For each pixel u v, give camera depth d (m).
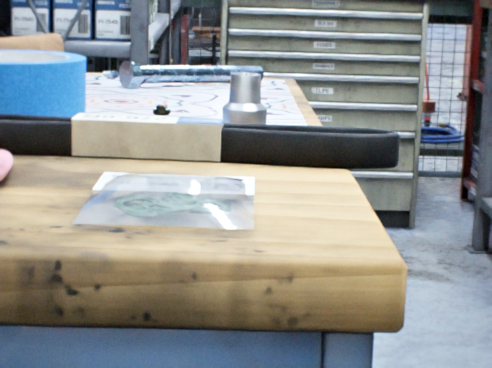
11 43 0.862
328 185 0.634
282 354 0.490
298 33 4.192
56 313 0.479
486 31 5.467
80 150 0.692
